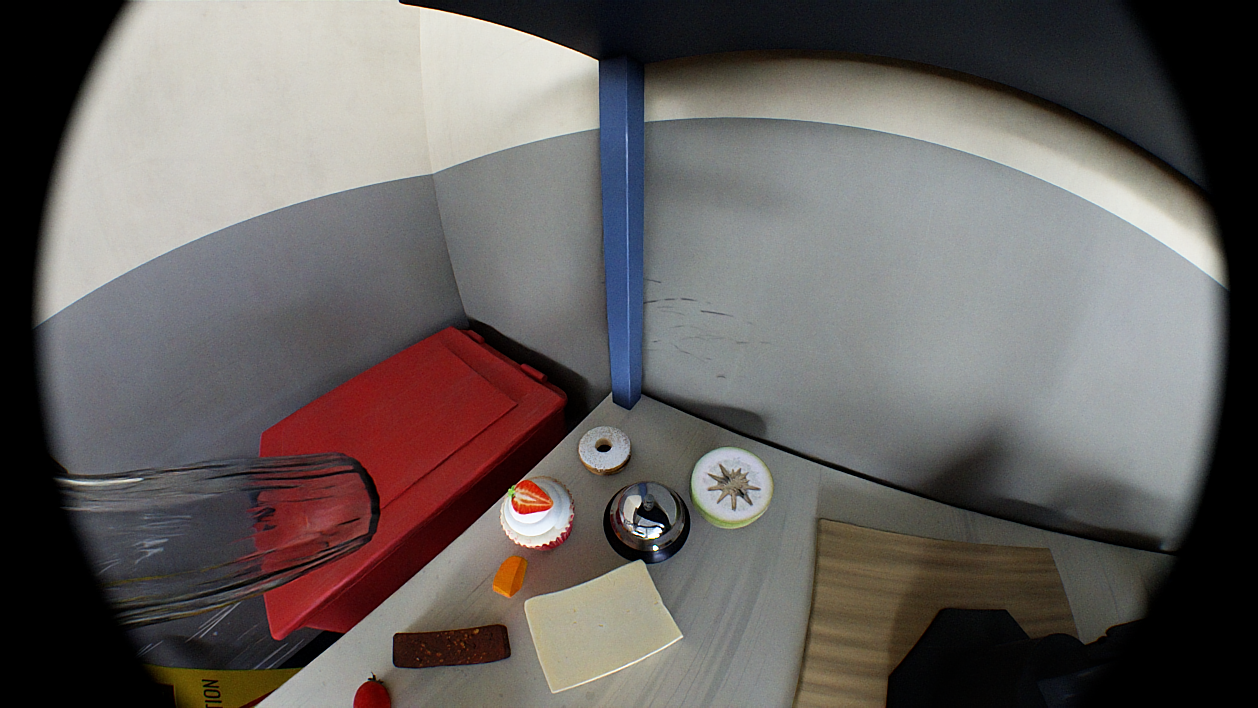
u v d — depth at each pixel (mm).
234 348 226
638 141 212
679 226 259
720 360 300
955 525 152
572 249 353
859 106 131
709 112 194
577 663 106
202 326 169
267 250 258
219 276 188
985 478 147
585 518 230
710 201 231
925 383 175
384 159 399
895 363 188
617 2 96
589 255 341
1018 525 111
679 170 233
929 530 160
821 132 155
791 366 253
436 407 369
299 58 180
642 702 94
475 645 113
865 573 145
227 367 214
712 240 247
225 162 150
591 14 107
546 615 134
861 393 218
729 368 297
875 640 95
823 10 76
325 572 135
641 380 389
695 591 168
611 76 177
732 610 151
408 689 73
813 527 202
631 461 290
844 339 211
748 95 171
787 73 146
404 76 355
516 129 314
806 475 255
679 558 195
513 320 532
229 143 145
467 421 351
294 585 107
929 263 145
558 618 133
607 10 103
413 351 506
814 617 127
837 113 142
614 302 286
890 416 205
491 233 449
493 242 457
